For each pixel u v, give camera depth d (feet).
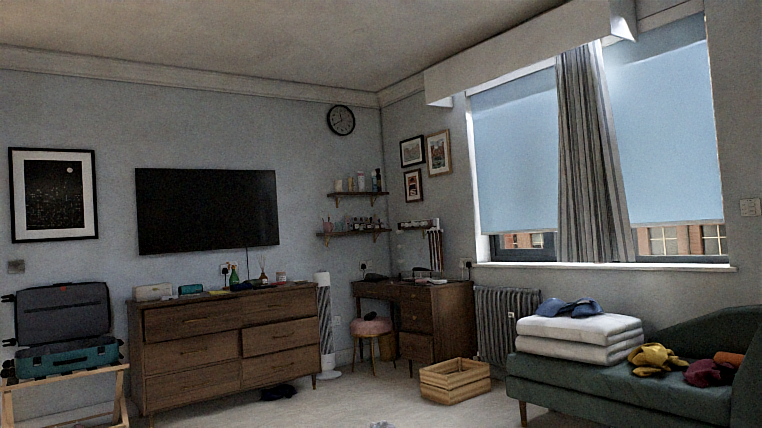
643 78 9.798
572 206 10.342
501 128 12.754
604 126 9.728
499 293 12.224
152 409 10.724
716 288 8.751
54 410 11.094
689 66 9.116
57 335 10.776
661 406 7.384
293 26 10.870
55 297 10.943
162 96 12.871
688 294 9.127
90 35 10.618
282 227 14.504
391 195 16.455
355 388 12.912
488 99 13.077
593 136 9.864
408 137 15.623
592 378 8.284
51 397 11.080
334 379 13.859
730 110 8.486
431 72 13.228
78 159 11.654
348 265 15.681
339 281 15.456
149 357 10.764
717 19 8.598
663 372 7.993
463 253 13.819
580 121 10.118
